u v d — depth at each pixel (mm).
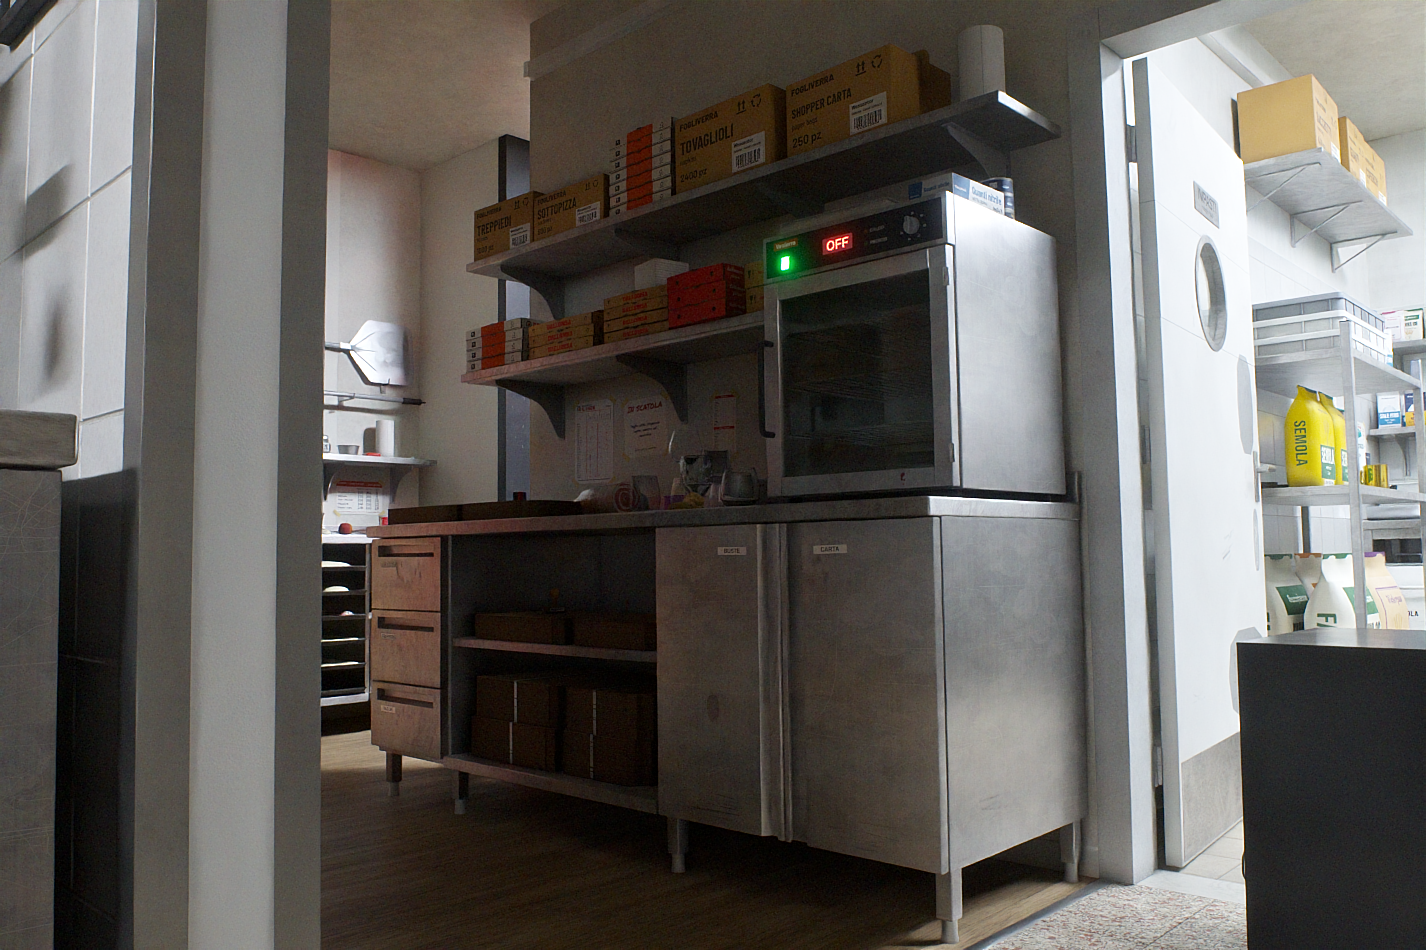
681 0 3746
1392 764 1833
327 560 5312
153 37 883
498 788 3798
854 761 2337
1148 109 2828
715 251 3631
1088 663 2697
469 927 2361
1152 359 2794
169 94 888
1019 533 2483
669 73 3820
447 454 5780
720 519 2605
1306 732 1932
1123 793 2610
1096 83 2732
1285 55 4731
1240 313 3459
